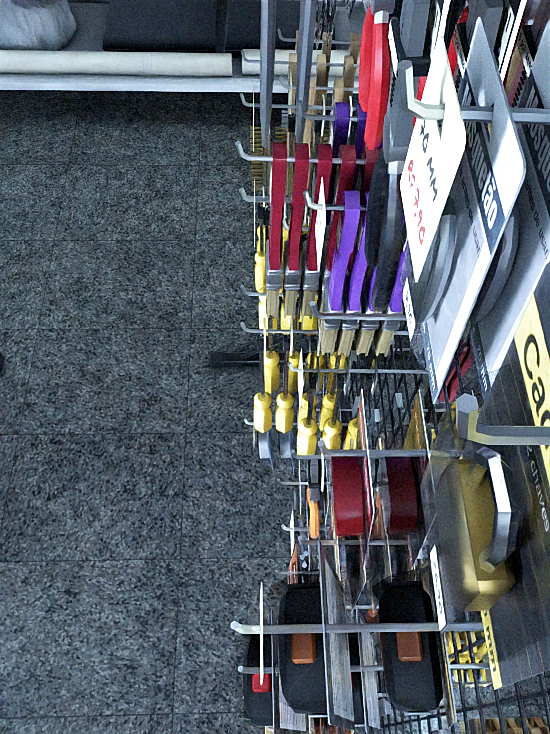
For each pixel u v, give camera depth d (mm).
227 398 1740
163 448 1665
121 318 1855
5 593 1480
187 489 1613
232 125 2260
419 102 188
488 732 818
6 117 2246
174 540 1551
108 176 2124
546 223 209
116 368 1775
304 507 1600
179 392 1745
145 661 1420
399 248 354
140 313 1865
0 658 1414
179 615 1468
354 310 595
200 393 1745
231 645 1441
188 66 1985
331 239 602
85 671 1407
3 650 1422
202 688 1397
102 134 2219
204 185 2117
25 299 1877
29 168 2131
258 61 902
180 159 2172
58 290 1896
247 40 2047
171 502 1596
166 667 1415
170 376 1768
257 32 2067
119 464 1640
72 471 1627
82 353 1795
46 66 1973
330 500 1610
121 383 1753
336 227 588
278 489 1620
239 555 1538
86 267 1940
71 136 2210
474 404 127
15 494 1594
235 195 2100
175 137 2223
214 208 2070
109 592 1488
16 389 1735
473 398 128
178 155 2181
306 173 530
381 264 364
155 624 1457
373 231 412
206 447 1669
